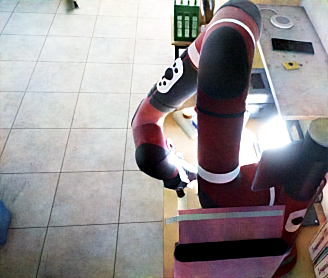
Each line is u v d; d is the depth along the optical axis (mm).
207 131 684
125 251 1890
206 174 766
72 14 3315
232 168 757
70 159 2235
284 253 764
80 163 2224
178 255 787
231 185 800
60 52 2922
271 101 1484
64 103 2547
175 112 1496
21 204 1991
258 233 768
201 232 741
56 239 1885
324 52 1249
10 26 3073
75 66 2830
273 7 1421
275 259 774
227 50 579
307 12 1424
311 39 1296
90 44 3045
